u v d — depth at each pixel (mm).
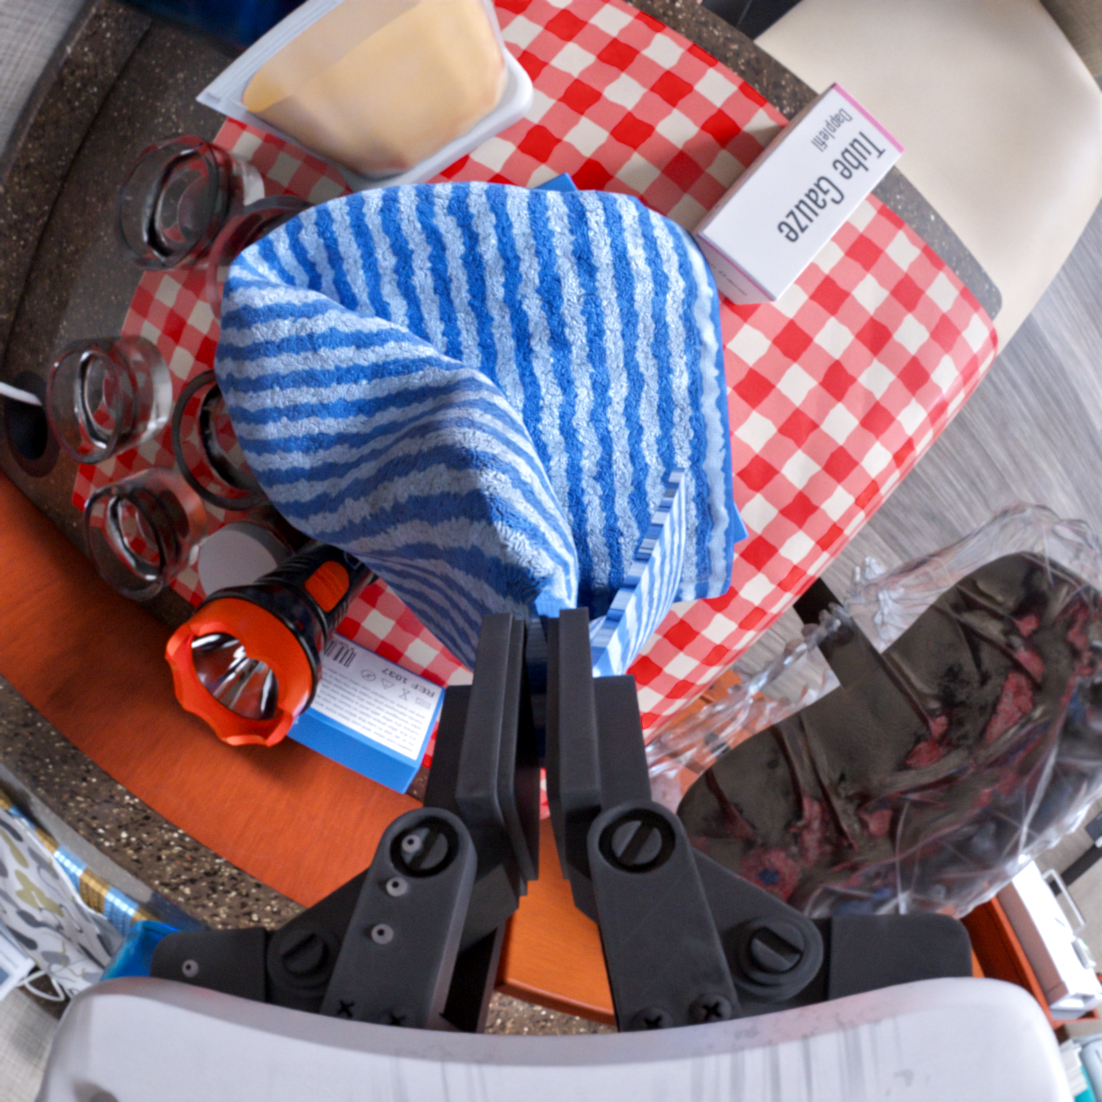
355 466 183
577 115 220
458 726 88
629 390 203
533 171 233
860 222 230
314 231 174
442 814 68
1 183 174
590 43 204
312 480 194
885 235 231
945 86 376
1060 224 408
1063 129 351
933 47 356
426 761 371
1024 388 909
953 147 403
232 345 181
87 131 212
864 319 249
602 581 233
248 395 190
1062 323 843
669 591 204
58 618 280
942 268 233
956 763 308
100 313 261
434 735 361
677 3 192
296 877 279
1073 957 675
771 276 191
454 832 67
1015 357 888
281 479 198
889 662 429
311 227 172
